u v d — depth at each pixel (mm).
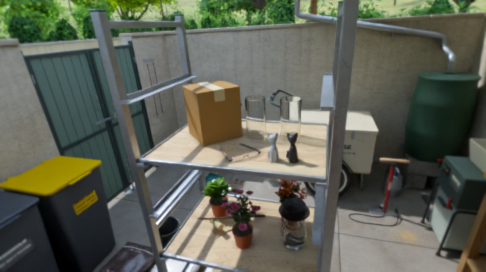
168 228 2391
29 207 1601
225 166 969
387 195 2551
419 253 2176
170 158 1056
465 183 1875
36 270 1705
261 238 1320
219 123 1147
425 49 2915
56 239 1977
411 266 2066
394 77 3112
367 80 3209
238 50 3517
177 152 1105
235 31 3429
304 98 3519
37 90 2151
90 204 2056
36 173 1974
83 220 2020
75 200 1929
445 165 2155
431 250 2198
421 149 2824
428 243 2267
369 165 2741
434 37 2791
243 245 1249
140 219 2768
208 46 3613
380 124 3372
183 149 1129
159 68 3692
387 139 3422
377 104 3286
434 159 2791
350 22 640
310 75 3379
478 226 1767
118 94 931
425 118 2694
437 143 2701
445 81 2490
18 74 1999
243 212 1234
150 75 3512
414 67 3013
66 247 1990
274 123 1369
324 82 1077
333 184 829
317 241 964
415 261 2107
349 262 2132
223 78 3737
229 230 1385
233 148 1111
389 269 2052
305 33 3199
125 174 3197
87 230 2069
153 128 3651
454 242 2090
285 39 3292
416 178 2938
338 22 1101
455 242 2087
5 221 1482
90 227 2095
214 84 1200
